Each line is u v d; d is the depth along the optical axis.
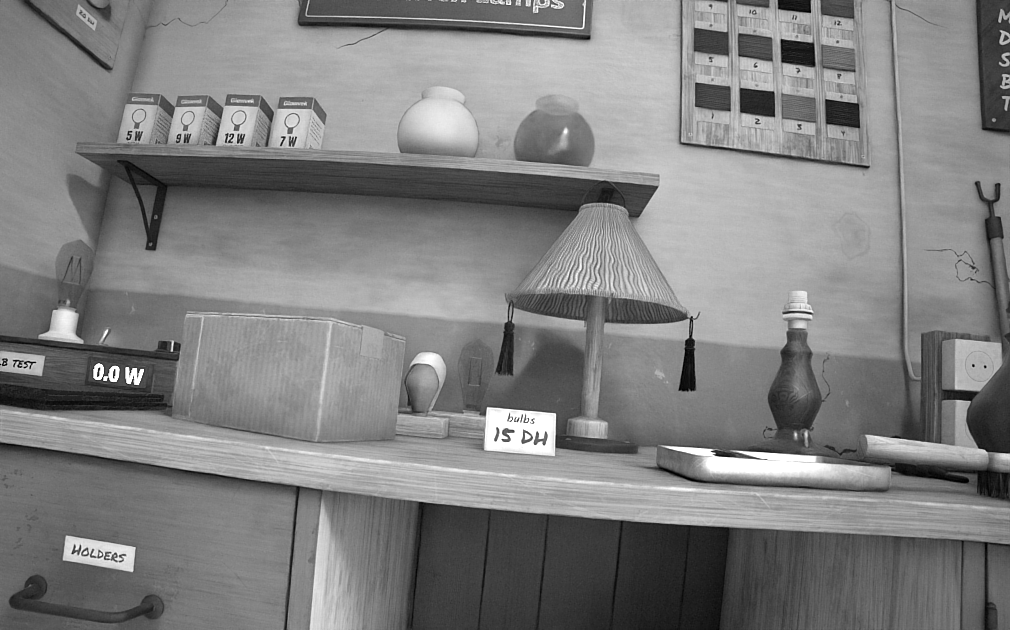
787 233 1.104
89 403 0.575
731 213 1.112
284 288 1.121
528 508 0.459
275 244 1.133
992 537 0.442
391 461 0.468
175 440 0.474
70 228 1.066
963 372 0.864
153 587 0.473
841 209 1.107
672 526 1.007
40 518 0.484
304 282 1.121
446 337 1.099
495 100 1.157
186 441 0.474
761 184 1.118
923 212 1.101
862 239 1.098
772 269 1.096
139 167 1.055
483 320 1.101
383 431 0.655
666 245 1.108
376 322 1.107
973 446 0.849
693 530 1.005
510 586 1.003
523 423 0.675
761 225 1.107
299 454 0.470
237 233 1.139
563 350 1.089
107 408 0.603
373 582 0.701
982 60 1.128
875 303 1.081
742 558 0.924
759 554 0.861
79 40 1.015
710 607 0.986
